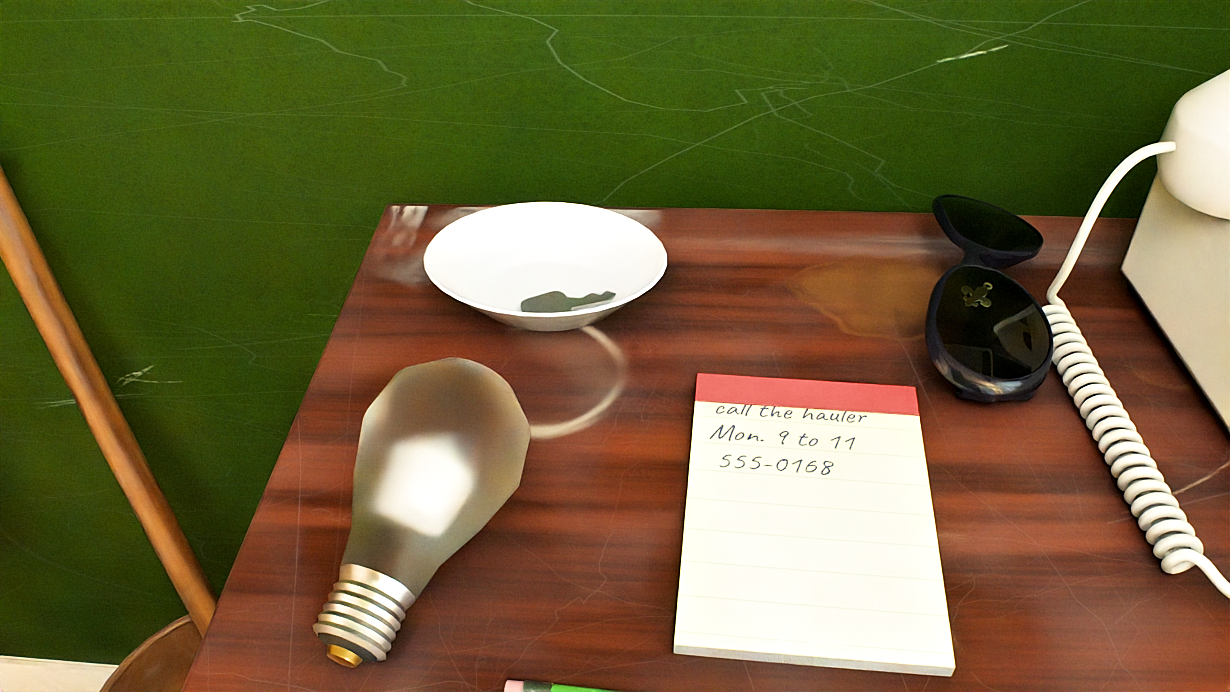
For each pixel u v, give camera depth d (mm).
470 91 517
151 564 831
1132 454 357
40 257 561
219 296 624
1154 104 494
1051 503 360
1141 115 498
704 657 317
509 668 316
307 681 313
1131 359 417
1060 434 386
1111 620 322
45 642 938
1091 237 485
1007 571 338
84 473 755
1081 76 487
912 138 517
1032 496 363
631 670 314
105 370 676
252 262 603
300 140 543
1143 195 529
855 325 439
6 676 962
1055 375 411
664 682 311
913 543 341
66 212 587
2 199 539
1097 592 330
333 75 516
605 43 494
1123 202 533
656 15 483
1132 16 465
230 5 493
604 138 530
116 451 614
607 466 380
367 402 409
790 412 391
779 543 343
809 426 385
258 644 324
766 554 340
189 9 495
